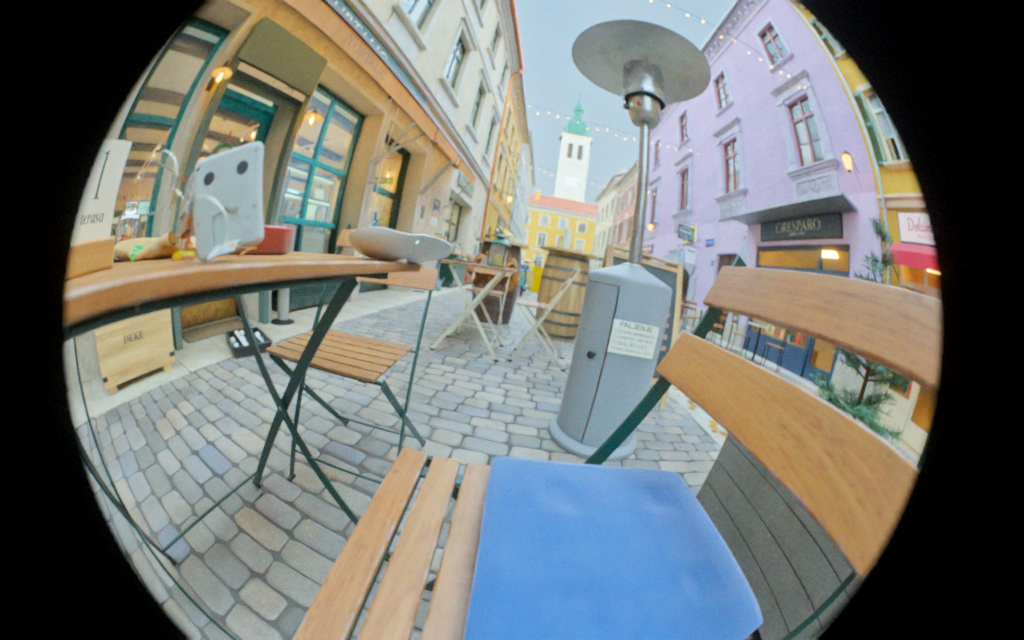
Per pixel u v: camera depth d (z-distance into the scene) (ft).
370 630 0.384
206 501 1.371
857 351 0.300
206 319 5.665
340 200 11.500
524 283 26.564
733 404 0.700
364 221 12.226
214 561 0.843
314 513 2.047
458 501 1.009
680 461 3.927
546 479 1.030
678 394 7.131
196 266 0.337
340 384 4.887
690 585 0.483
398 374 5.928
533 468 1.103
